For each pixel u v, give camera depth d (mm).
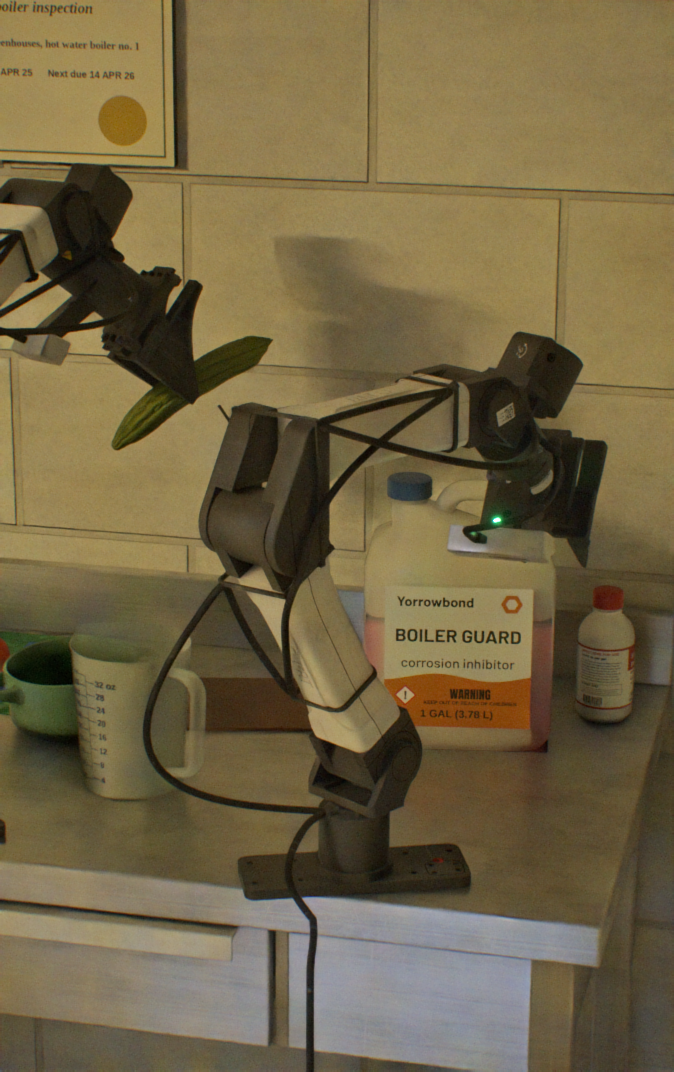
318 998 2116
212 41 2462
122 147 2505
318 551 1889
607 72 2375
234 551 1894
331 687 1968
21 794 2246
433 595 2300
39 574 2664
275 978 2181
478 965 2068
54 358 2278
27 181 2252
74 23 2479
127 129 2498
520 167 2423
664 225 2406
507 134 2417
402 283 2488
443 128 2431
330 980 2108
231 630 2628
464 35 2398
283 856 2092
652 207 2403
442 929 2022
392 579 2301
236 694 2489
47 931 2111
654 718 2439
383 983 2096
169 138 2490
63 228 2243
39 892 2106
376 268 2490
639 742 2376
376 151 2454
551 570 2306
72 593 2661
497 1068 2093
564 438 2182
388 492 2324
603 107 2386
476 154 2430
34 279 2212
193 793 2002
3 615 2690
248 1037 2133
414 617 2308
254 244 2514
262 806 2023
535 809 2217
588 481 2177
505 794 2250
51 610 2674
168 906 2079
